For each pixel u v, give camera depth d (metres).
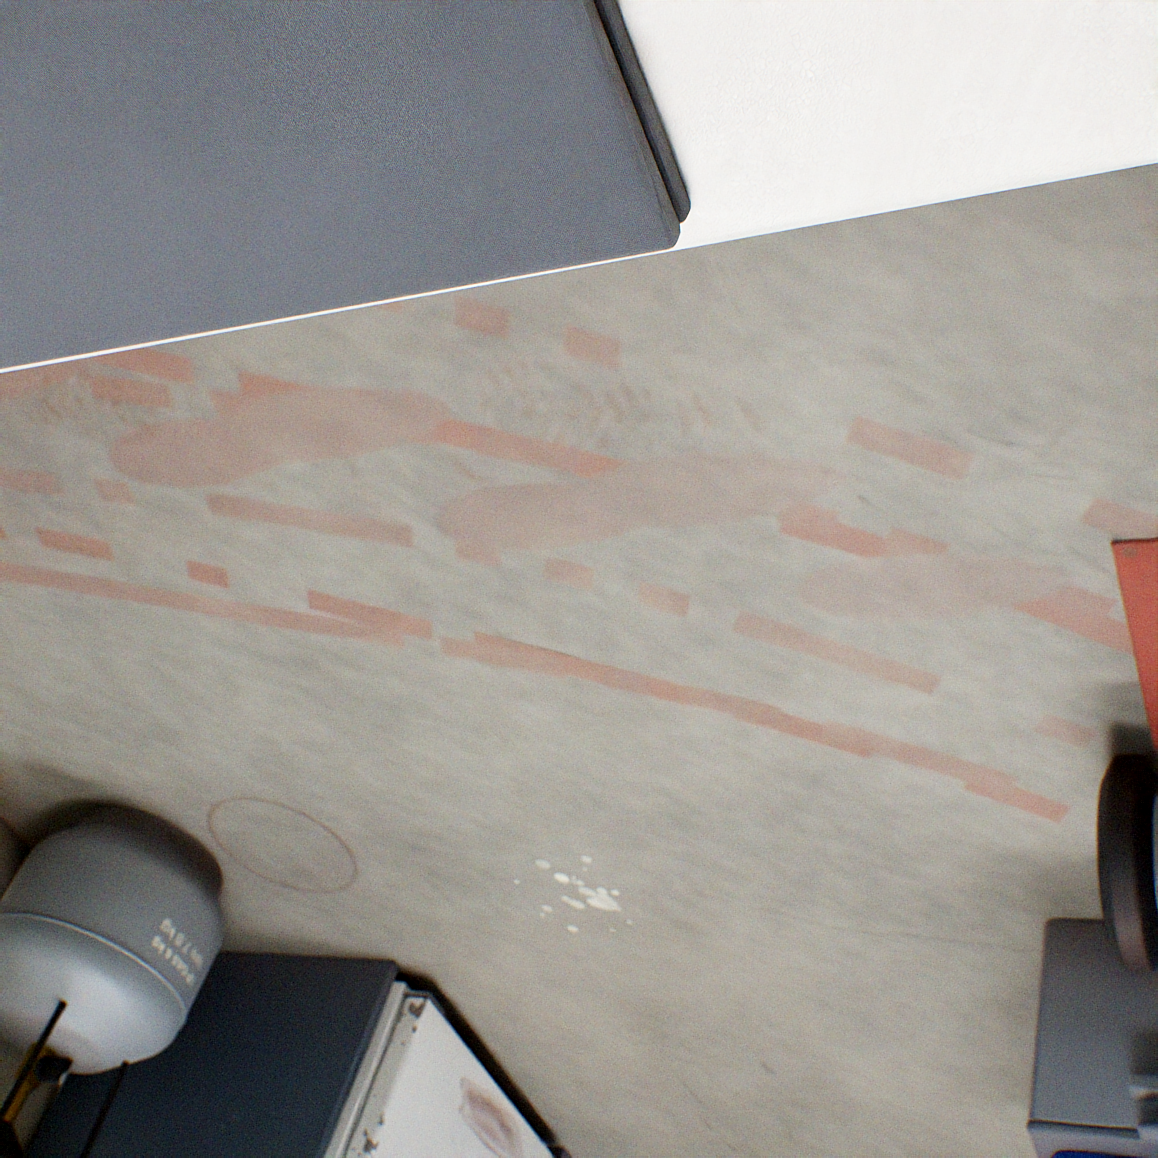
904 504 1.315
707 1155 2.409
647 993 2.081
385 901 2.106
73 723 1.999
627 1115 2.386
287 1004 2.242
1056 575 1.324
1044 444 1.227
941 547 1.339
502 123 0.284
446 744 1.784
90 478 1.614
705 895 1.859
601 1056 2.262
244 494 1.560
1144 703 1.395
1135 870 1.320
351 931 2.202
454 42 0.275
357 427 1.441
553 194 0.292
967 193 0.291
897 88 0.275
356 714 1.793
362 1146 2.042
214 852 2.147
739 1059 2.143
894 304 1.172
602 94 0.274
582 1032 2.223
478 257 0.309
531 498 1.443
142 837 2.082
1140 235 1.073
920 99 0.275
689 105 0.289
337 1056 2.137
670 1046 2.175
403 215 0.306
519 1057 2.347
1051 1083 1.548
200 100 0.300
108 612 1.787
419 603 1.607
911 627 1.421
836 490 1.326
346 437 1.455
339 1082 2.102
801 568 1.407
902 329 1.186
